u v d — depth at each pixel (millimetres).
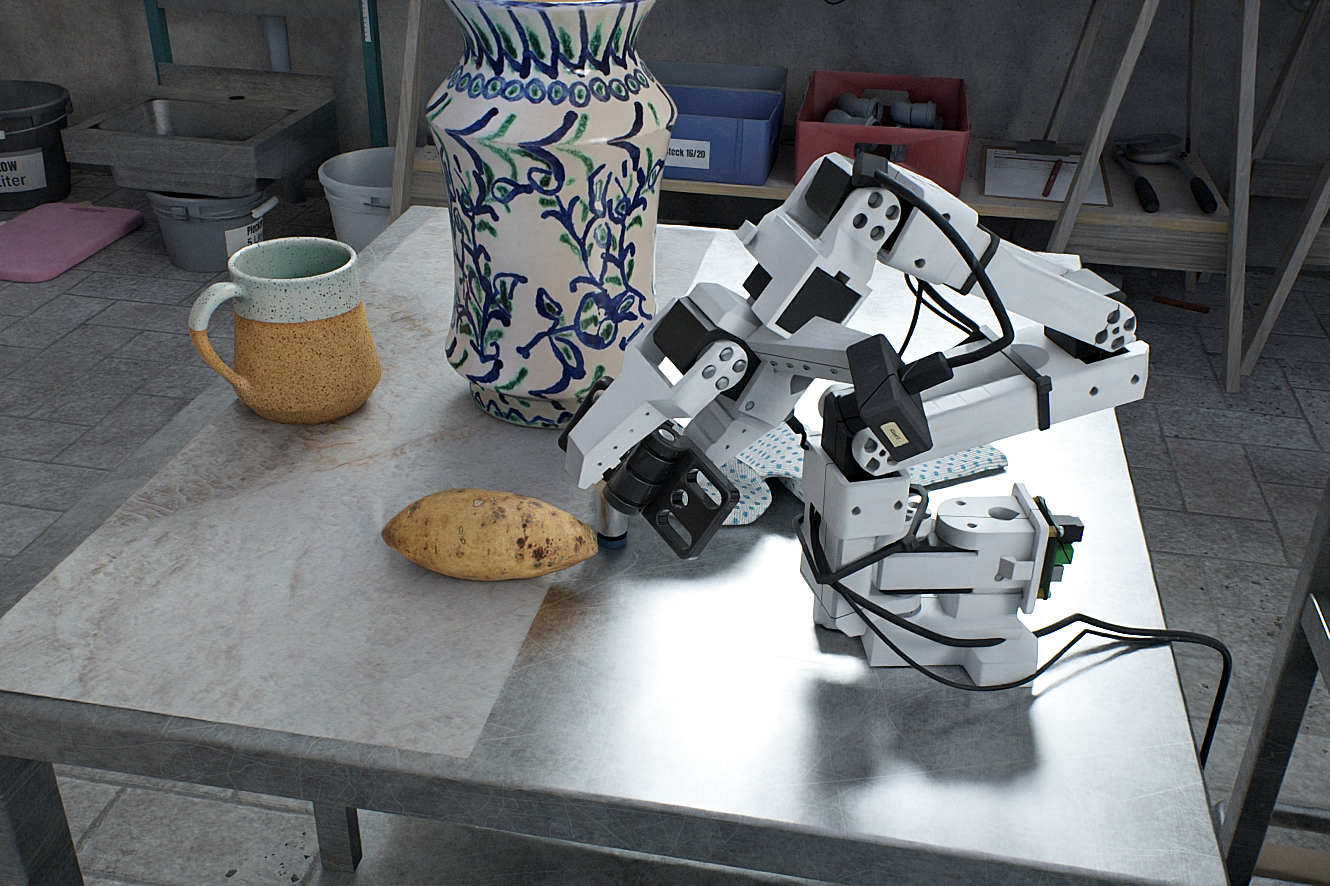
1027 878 546
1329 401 2317
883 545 624
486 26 752
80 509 776
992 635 647
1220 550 1892
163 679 638
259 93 2876
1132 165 2537
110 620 678
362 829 1193
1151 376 2394
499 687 637
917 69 2825
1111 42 2726
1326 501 1097
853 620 629
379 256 1145
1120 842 553
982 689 624
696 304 551
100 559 727
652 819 572
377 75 2901
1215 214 2290
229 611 687
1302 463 2120
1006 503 648
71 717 616
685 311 550
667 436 570
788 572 725
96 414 2192
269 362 841
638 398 548
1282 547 1902
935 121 2620
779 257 543
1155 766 594
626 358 564
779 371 559
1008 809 569
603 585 713
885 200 524
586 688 637
